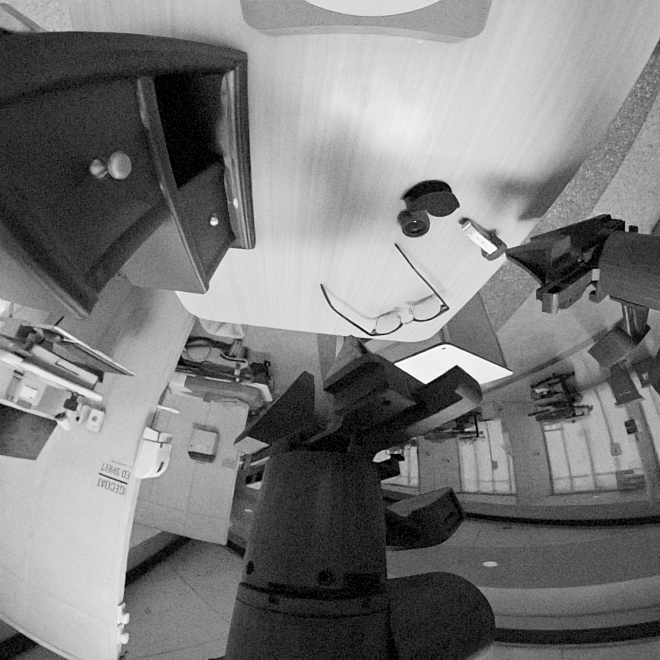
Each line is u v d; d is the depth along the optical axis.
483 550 1.947
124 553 0.572
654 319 1.634
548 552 1.422
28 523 0.464
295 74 0.135
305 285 0.374
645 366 2.685
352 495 0.076
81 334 1.199
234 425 3.154
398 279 0.349
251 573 0.052
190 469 2.650
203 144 0.172
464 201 0.228
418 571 1.692
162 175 0.115
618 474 2.564
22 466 0.632
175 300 1.473
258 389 2.276
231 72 0.120
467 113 0.149
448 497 0.114
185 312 1.428
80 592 0.349
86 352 0.742
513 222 0.239
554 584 0.848
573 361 2.711
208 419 3.140
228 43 0.107
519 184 0.197
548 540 2.265
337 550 0.056
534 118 0.136
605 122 0.112
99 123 0.061
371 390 0.085
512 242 0.265
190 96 0.132
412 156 0.194
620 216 0.846
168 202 0.131
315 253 0.315
